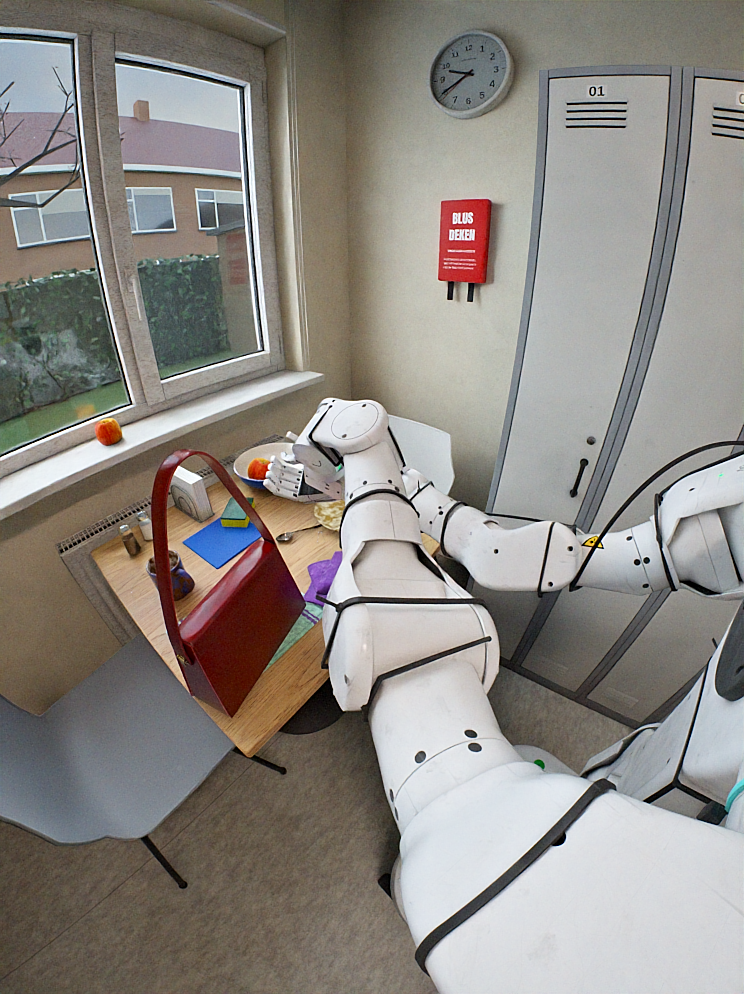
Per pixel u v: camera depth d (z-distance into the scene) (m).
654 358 0.597
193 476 0.914
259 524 0.567
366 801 0.903
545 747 1.002
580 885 0.067
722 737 0.135
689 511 0.303
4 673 0.777
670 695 0.846
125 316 0.919
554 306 0.682
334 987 0.463
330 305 1.453
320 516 0.949
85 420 0.948
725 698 0.153
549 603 1.022
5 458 0.763
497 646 0.253
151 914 0.567
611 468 0.750
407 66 0.879
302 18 0.769
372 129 1.079
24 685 0.836
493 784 0.135
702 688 0.212
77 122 0.595
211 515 0.969
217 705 0.494
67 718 0.676
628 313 0.593
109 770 0.604
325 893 0.674
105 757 0.629
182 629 0.446
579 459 0.793
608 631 0.920
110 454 0.862
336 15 0.841
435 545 0.865
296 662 0.602
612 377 0.669
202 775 0.611
